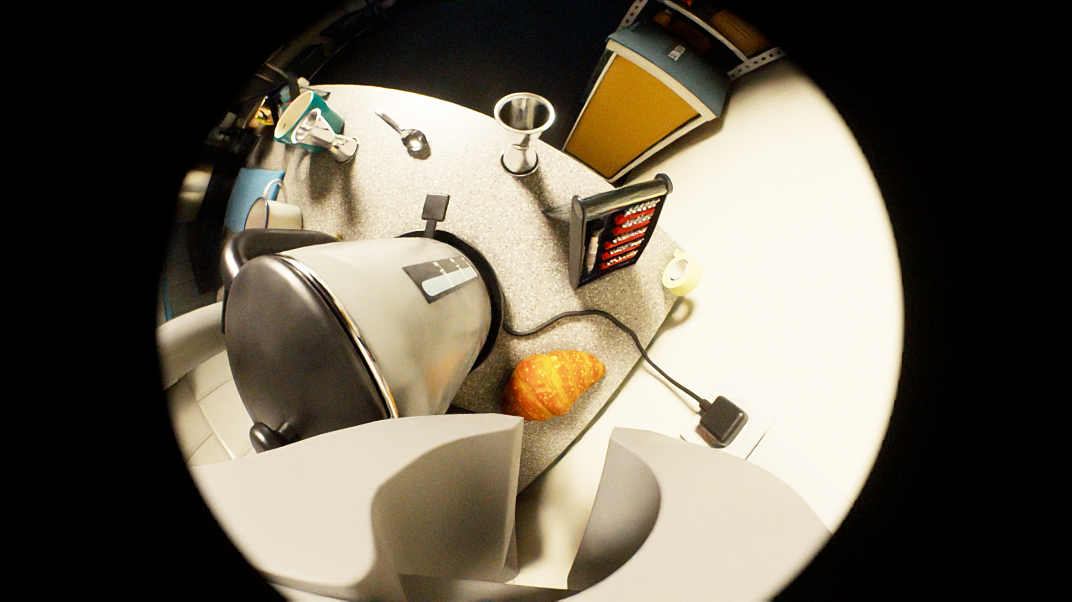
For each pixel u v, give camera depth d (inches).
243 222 6.71
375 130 7.72
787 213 5.81
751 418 5.08
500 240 9.93
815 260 4.09
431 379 3.65
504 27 26.30
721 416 5.69
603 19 24.38
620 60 12.00
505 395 10.58
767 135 6.62
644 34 8.04
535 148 8.97
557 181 9.46
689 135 20.10
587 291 10.78
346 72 23.56
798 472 2.08
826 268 3.46
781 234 6.23
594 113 23.94
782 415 4.07
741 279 8.44
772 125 5.74
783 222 6.10
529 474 13.35
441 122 8.15
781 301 5.78
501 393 11.66
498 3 19.94
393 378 2.63
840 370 2.20
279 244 3.84
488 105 35.42
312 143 4.98
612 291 10.88
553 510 11.45
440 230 8.78
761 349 6.15
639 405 11.39
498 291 9.59
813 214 4.01
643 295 11.06
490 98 34.90
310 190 7.96
